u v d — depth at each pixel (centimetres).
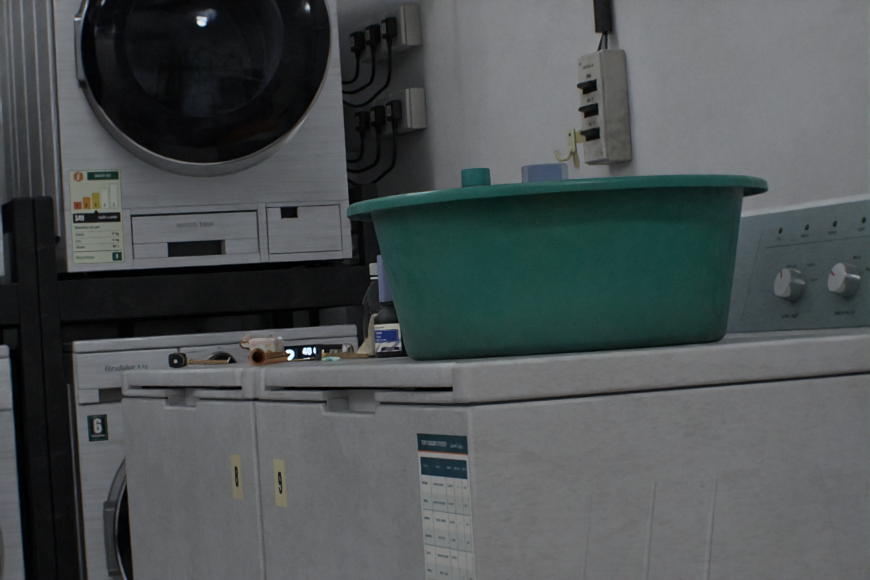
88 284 424.2
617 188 220.9
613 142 375.7
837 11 313.7
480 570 205.9
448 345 231.7
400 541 224.5
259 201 438.9
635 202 224.5
